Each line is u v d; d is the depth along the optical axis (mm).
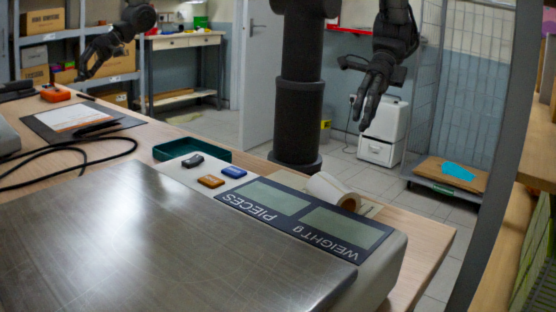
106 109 889
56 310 180
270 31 3076
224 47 4240
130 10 689
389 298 337
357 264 272
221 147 686
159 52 3945
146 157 625
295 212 340
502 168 451
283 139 876
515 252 985
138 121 802
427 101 2948
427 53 2834
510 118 428
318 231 313
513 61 405
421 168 2647
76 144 664
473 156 2798
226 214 302
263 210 341
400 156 3127
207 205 313
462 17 2553
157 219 286
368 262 277
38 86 1194
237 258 249
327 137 3485
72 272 214
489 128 2654
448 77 2775
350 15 3175
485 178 2531
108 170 363
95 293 200
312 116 853
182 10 4002
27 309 175
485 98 2616
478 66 2540
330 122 3438
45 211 278
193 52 4319
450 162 2789
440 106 2885
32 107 917
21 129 736
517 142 429
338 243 298
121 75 3221
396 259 300
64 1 2882
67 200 299
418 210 2389
